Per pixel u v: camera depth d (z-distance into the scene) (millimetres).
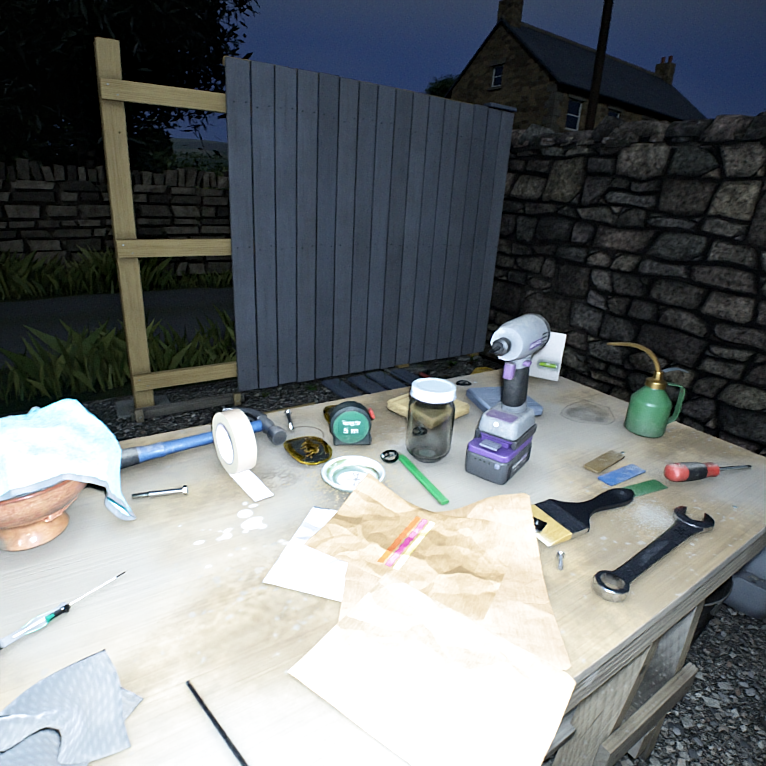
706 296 2655
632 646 561
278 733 395
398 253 3277
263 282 2835
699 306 2682
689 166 2553
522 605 541
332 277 3069
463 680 450
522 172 3570
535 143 3338
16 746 346
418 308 3525
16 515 516
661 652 983
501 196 3608
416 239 3319
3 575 532
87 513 647
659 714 928
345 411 844
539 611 534
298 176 2742
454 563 594
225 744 384
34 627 466
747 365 2519
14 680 418
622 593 547
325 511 682
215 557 587
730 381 2607
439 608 525
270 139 2593
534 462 851
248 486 729
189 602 519
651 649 807
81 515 642
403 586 552
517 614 529
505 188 3651
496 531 633
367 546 615
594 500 728
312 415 980
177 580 548
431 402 777
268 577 558
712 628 1513
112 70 2162
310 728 401
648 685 1041
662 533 665
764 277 2369
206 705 408
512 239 3748
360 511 678
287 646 476
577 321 3305
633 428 979
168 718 400
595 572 598
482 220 3582
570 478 807
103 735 377
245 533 632
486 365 3887
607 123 2947
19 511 515
